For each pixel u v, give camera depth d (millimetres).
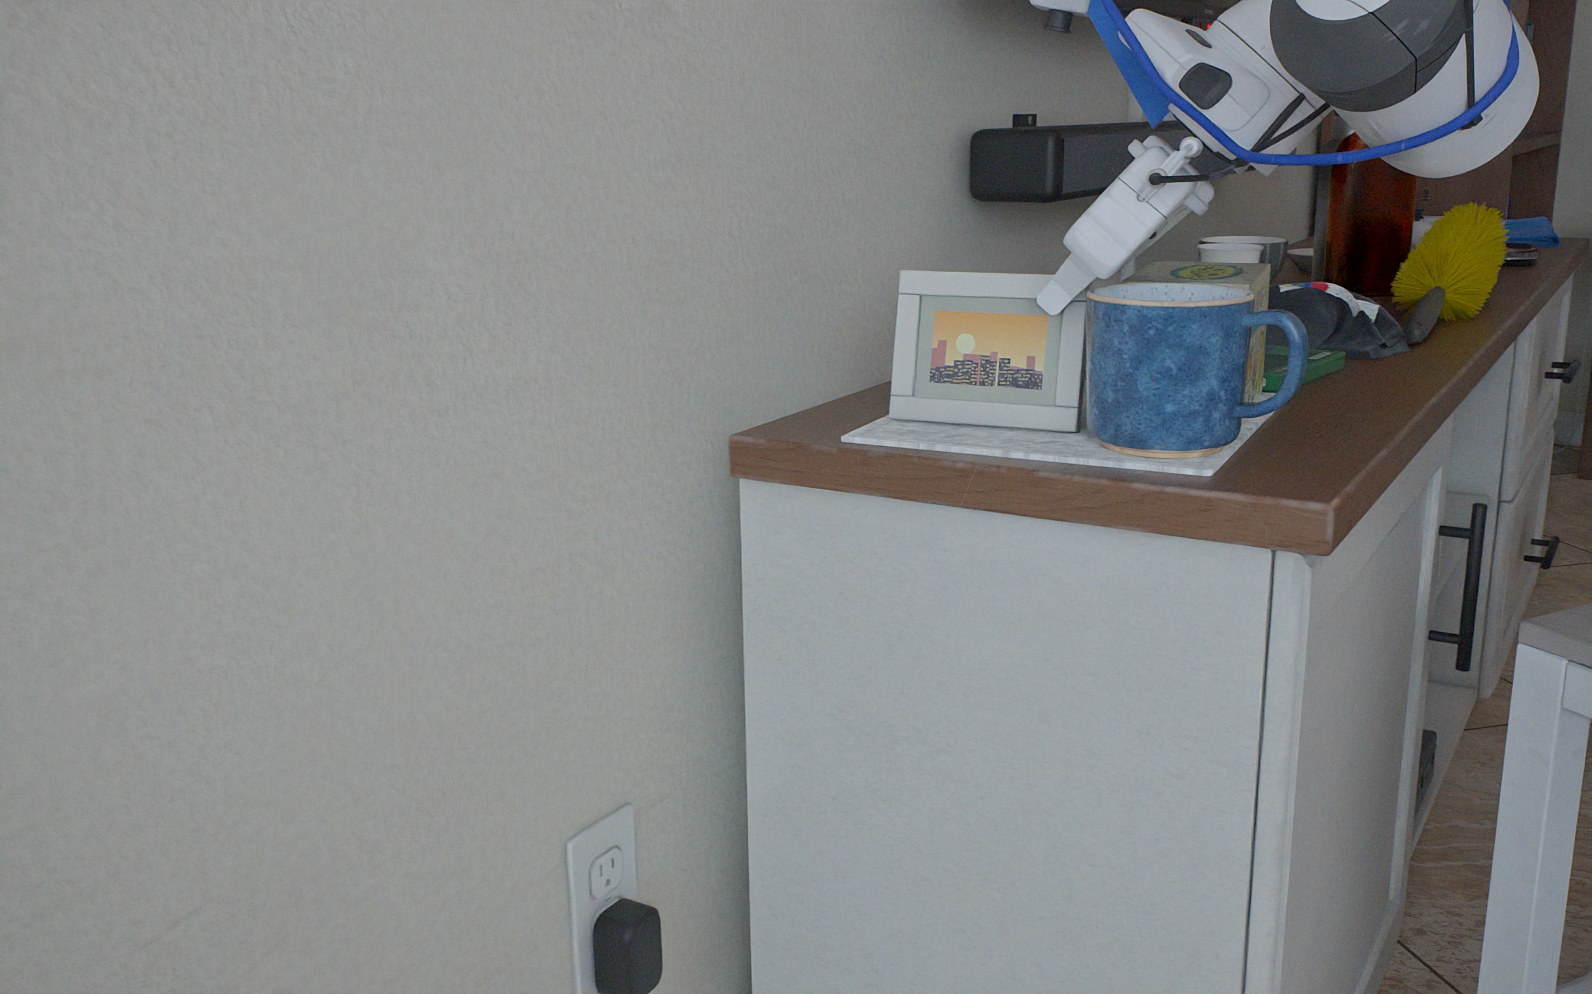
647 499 1019
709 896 1150
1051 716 936
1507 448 1899
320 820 798
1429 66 740
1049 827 955
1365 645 1086
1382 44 730
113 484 668
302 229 741
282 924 784
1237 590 855
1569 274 2040
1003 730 957
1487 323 1443
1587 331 3613
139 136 659
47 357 634
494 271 863
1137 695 902
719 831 1152
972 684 961
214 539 718
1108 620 901
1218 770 886
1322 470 877
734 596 1130
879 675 998
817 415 1060
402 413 814
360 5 756
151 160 665
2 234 611
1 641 631
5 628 632
